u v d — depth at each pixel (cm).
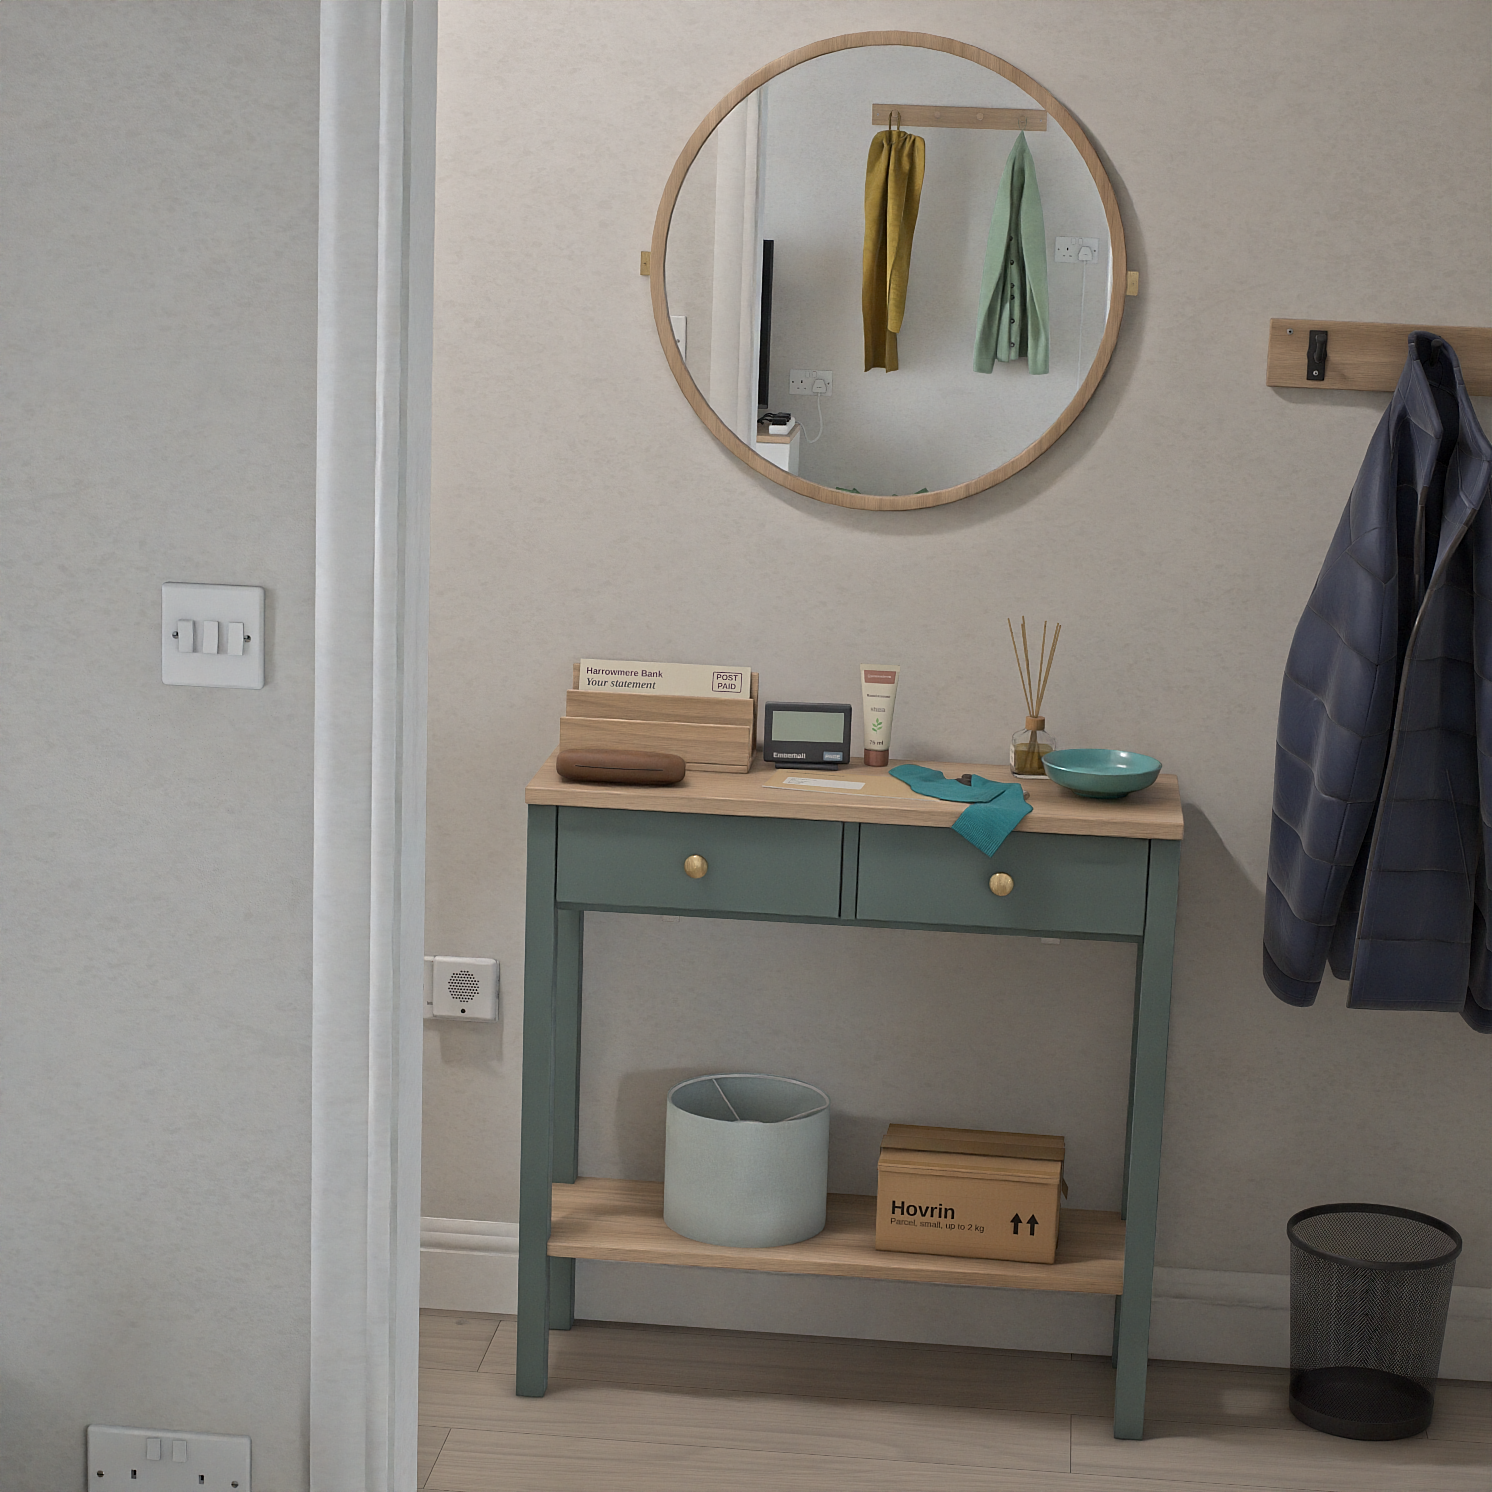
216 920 276.6
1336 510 414.3
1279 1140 431.8
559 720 429.9
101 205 265.2
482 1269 445.0
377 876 273.1
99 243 265.9
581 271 417.7
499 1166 443.3
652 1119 439.8
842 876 401.1
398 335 264.0
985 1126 435.4
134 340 267.2
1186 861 425.4
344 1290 280.6
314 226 263.8
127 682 273.1
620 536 424.1
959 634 422.3
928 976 432.0
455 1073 441.2
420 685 277.9
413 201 263.8
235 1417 285.7
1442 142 403.9
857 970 432.8
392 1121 278.5
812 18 408.4
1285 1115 431.0
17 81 263.8
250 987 277.5
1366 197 406.2
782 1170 414.2
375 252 262.7
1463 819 407.2
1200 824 424.3
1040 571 419.6
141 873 276.4
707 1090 431.1
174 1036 279.1
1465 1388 431.5
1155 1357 438.0
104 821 275.8
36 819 276.4
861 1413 417.2
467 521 425.7
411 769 276.0
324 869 273.1
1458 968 406.9
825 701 425.9
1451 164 404.3
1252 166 406.8
